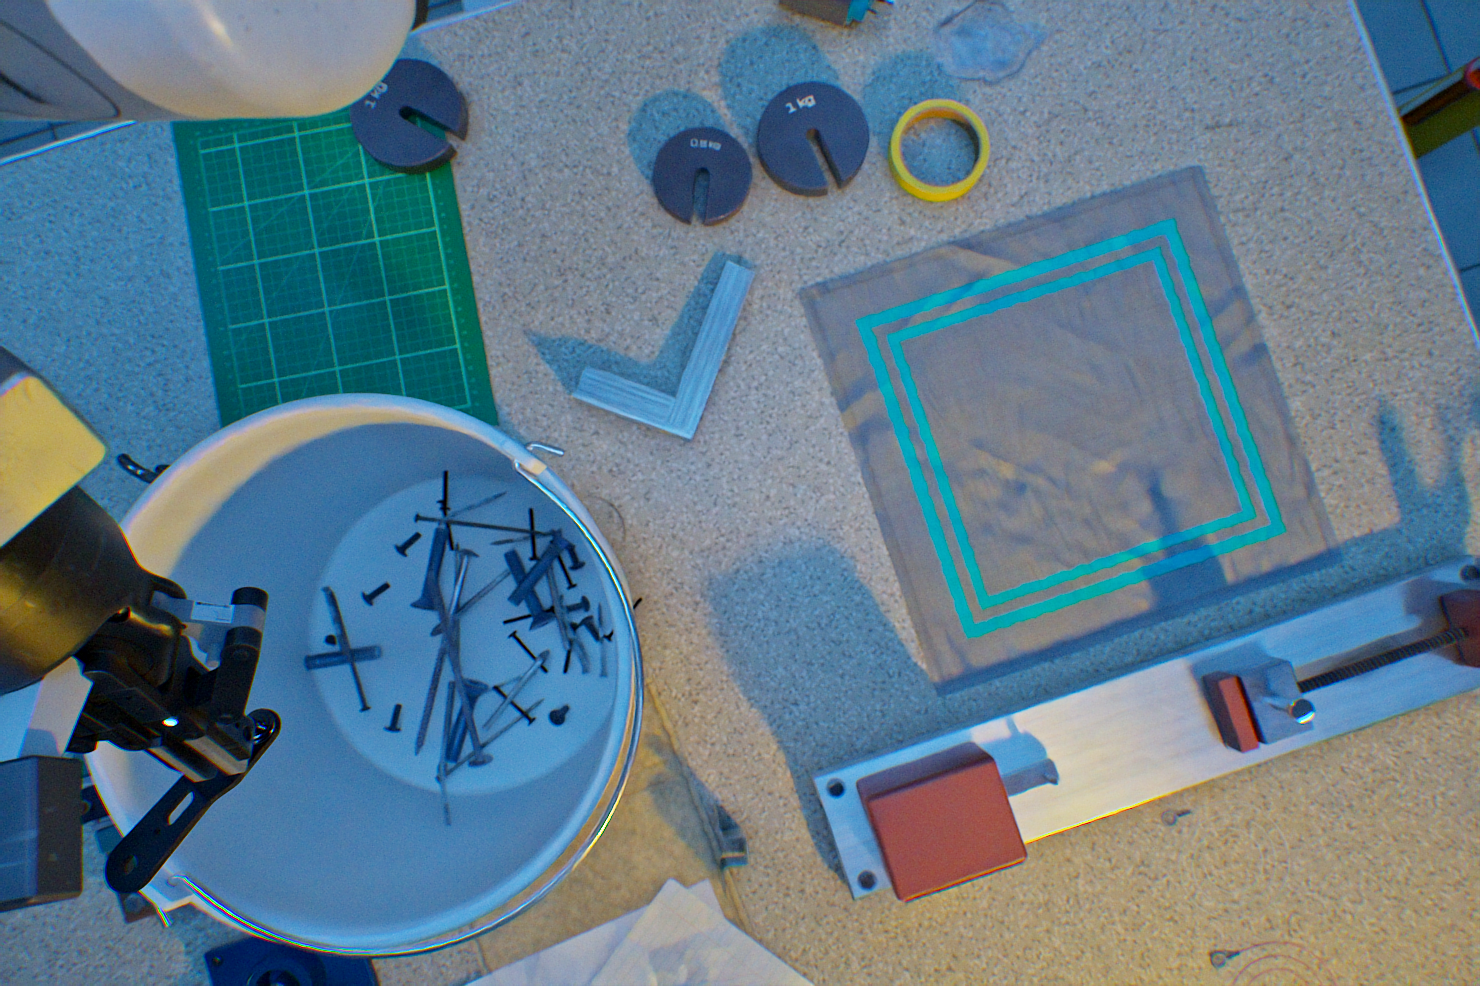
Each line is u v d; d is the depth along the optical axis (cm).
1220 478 91.3
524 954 88.6
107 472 91.1
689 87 93.2
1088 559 90.8
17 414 28.1
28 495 29.2
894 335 91.9
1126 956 89.0
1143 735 87.9
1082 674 90.3
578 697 89.3
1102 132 93.1
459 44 93.4
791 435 91.4
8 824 32.6
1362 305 92.3
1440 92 105.7
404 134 90.3
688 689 90.2
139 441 91.2
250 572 78.3
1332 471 91.4
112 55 22.4
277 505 76.1
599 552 61.7
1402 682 88.2
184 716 41.9
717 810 86.1
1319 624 88.5
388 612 89.8
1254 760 87.8
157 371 91.6
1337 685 88.2
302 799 76.9
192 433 91.3
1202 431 91.5
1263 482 91.3
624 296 92.1
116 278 92.0
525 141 92.9
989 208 92.7
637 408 90.0
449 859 72.7
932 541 90.9
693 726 90.0
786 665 90.3
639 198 92.6
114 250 92.2
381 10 25.8
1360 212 92.7
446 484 87.6
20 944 88.7
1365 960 89.0
